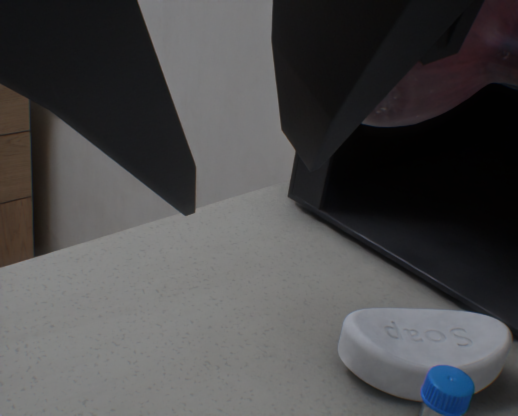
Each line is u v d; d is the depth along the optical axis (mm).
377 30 66
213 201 1139
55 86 50
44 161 1573
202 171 1140
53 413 297
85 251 420
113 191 1375
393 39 66
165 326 364
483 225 512
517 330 391
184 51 1094
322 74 79
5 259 1572
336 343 371
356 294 419
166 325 364
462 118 646
